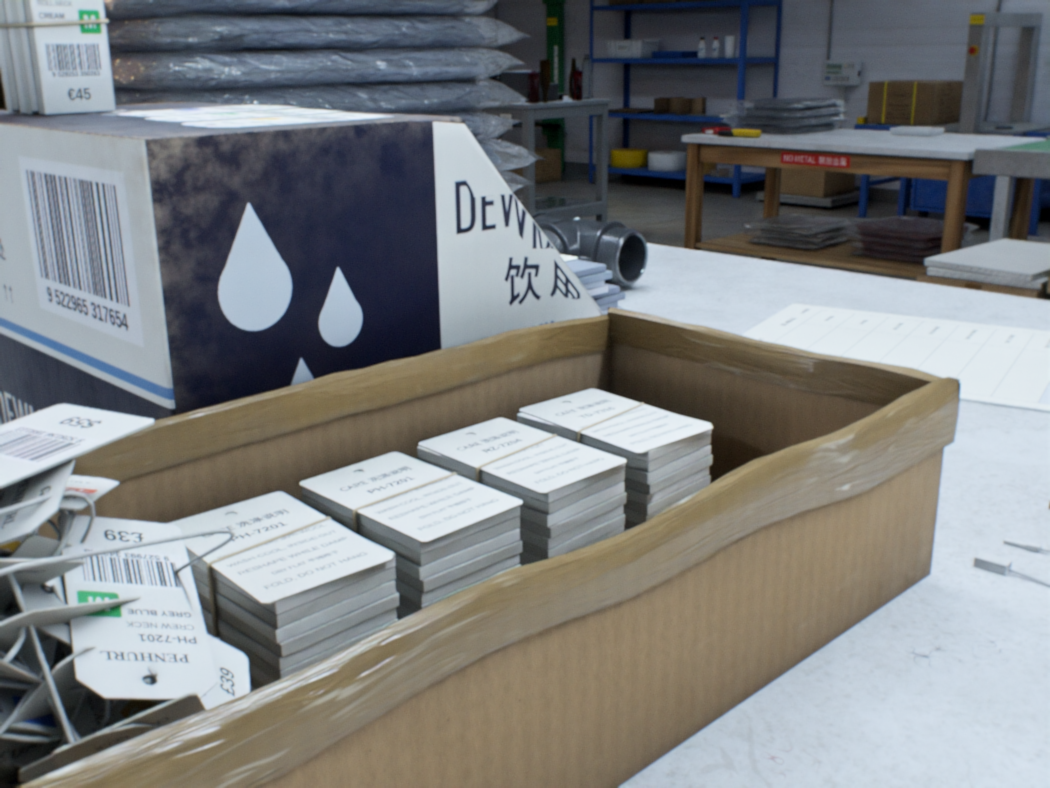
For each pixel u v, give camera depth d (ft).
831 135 16.915
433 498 1.414
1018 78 23.089
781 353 1.675
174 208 1.413
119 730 0.860
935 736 1.218
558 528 1.459
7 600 0.949
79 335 1.636
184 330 1.458
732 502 1.165
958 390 1.506
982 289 10.504
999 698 1.286
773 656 1.310
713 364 1.771
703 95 29.096
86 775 0.708
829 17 26.138
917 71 24.942
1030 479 1.921
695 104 28.350
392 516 1.362
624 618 1.085
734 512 1.172
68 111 1.947
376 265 1.651
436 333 1.761
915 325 2.932
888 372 1.550
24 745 0.928
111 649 0.921
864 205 23.864
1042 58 23.026
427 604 1.324
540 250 1.885
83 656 0.901
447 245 1.739
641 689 1.132
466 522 1.342
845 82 25.832
